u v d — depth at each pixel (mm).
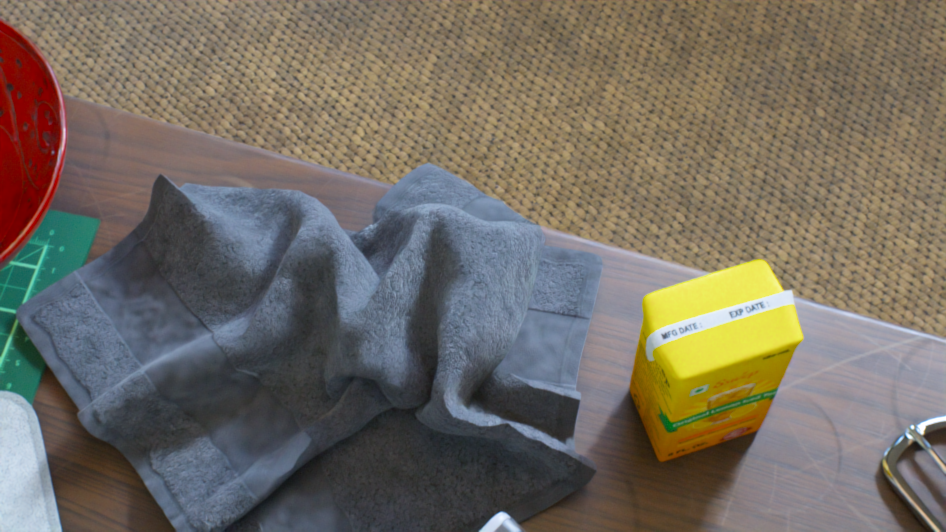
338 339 632
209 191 720
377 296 630
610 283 698
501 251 640
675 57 1808
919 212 1694
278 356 662
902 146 1736
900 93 1770
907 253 1670
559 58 1815
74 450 671
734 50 1809
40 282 708
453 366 615
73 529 653
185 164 739
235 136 1782
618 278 699
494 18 1847
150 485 651
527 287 655
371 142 1770
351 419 645
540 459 639
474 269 630
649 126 1764
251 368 659
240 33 1853
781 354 575
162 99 1812
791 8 1835
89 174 739
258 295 680
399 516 644
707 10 1839
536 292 693
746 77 1790
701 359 567
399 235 679
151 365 655
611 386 674
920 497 644
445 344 620
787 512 643
